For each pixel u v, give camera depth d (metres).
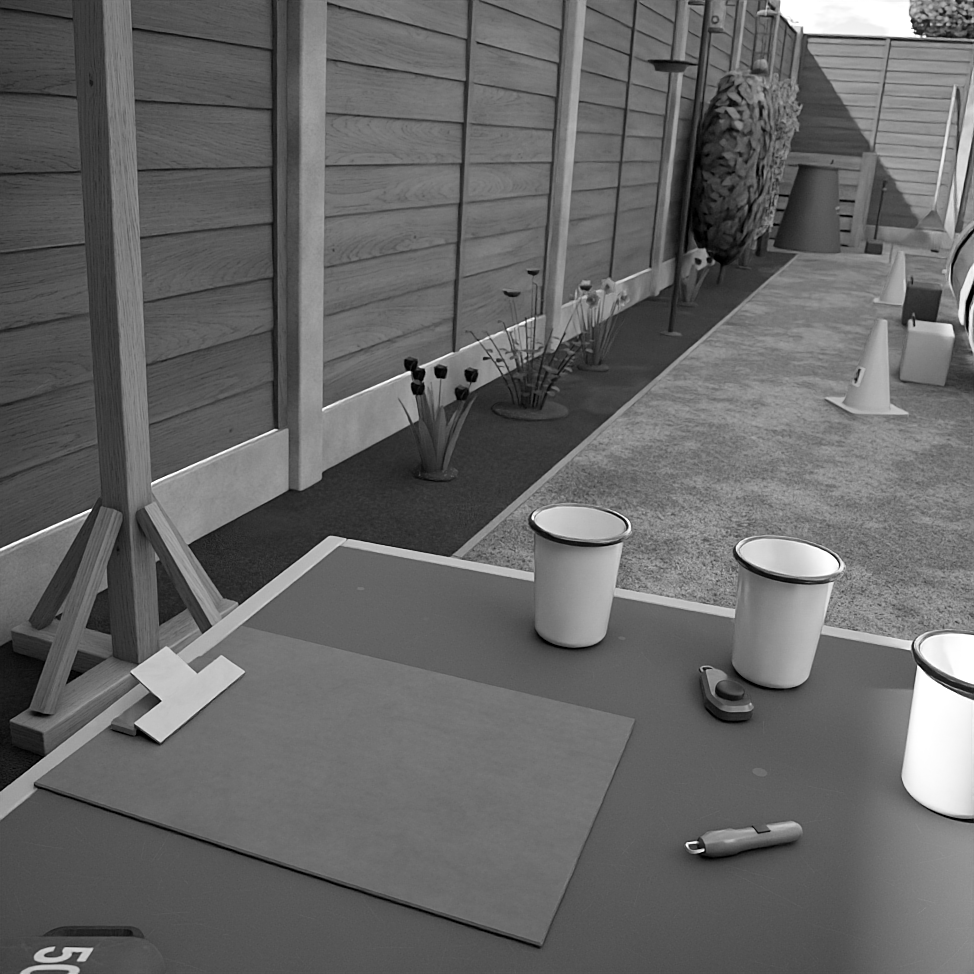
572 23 3.559
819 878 0.569
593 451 2.759
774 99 7.437
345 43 2.245
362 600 0.872
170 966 0.483
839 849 0.594
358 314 2.528
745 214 5.773
